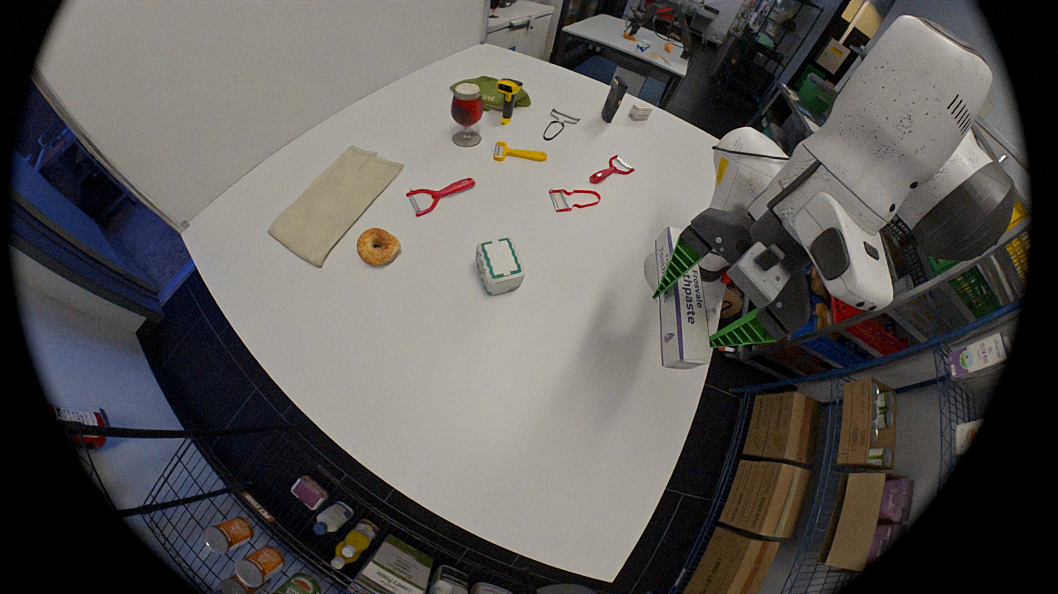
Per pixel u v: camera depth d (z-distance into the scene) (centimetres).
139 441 32.9
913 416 36.0
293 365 39.7
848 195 11.0
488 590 45.0
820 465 62.6
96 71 16.6
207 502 37.3
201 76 39.3
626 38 202.3
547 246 63.2
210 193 54.7
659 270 34.3
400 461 34.1
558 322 53.1
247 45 45.6
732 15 516.2
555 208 69.6
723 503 78.4
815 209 12.8
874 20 168.7
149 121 32.2
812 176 13.2
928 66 5.1
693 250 26.5
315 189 62.4
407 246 58.5
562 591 51.6
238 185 60.7
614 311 55.7
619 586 55.1
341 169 66.9
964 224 6.3
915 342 52.1
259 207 57.9
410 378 43.1
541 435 40.0
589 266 61.4
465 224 63.8
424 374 43.9
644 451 38.8
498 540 27.7
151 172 36.8
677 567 58.8
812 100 167.1
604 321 54.1
